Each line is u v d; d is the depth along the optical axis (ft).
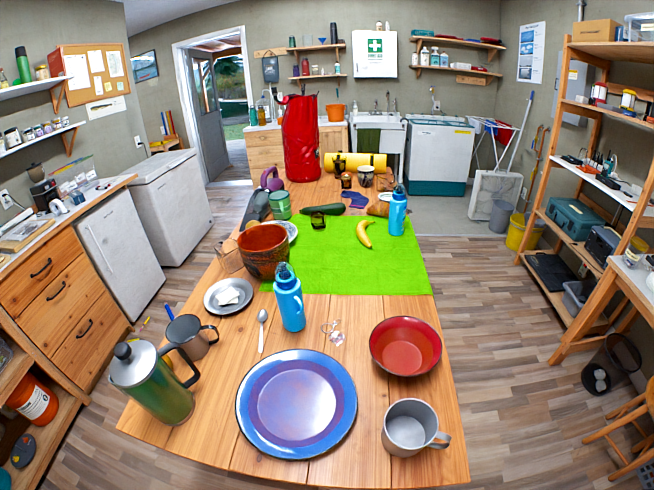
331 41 8.055
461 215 8.545
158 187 5.823
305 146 4.470
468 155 8.800
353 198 4.082
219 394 1.612
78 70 4.271
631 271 2.188
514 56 6.796
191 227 7.364
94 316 3.851
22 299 2.412
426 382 1.620
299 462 1.232
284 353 1.837
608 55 2.722
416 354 1.816
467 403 3.469
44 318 2.770
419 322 1.876
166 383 1.260
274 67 8.818
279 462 1.231
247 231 2.652
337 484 1.113
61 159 4.391
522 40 6.080
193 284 6.333
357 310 2.248
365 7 7.577
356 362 1.818
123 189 4.888
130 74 6.140
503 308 5.020
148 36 8.356
